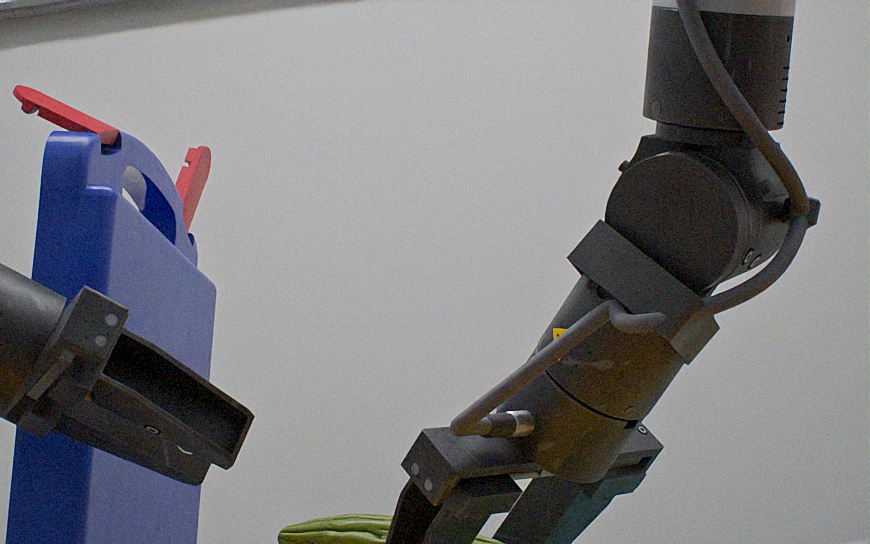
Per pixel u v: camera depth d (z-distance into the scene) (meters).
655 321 0.609
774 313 1.218
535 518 0.745
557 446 0.671
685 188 0.615
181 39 1.247
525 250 1.219
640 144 0.641
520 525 0.751
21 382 0.649
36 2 1.222
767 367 1.207
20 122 1.221
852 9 1.291
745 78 0.612
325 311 1.197
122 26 1.247
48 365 0.638
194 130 1.228
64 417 0.697
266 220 1.213
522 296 1.209
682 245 0.619
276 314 1.194
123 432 0.701
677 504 1.175
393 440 1.174
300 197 1.219
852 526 1.178
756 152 0.626
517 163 1.237
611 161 1.243
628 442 0.736
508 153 1.239
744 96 0.614
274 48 1.250
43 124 1.222
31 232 1.199
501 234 1.221
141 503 0.838
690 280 0.619
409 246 1.214
